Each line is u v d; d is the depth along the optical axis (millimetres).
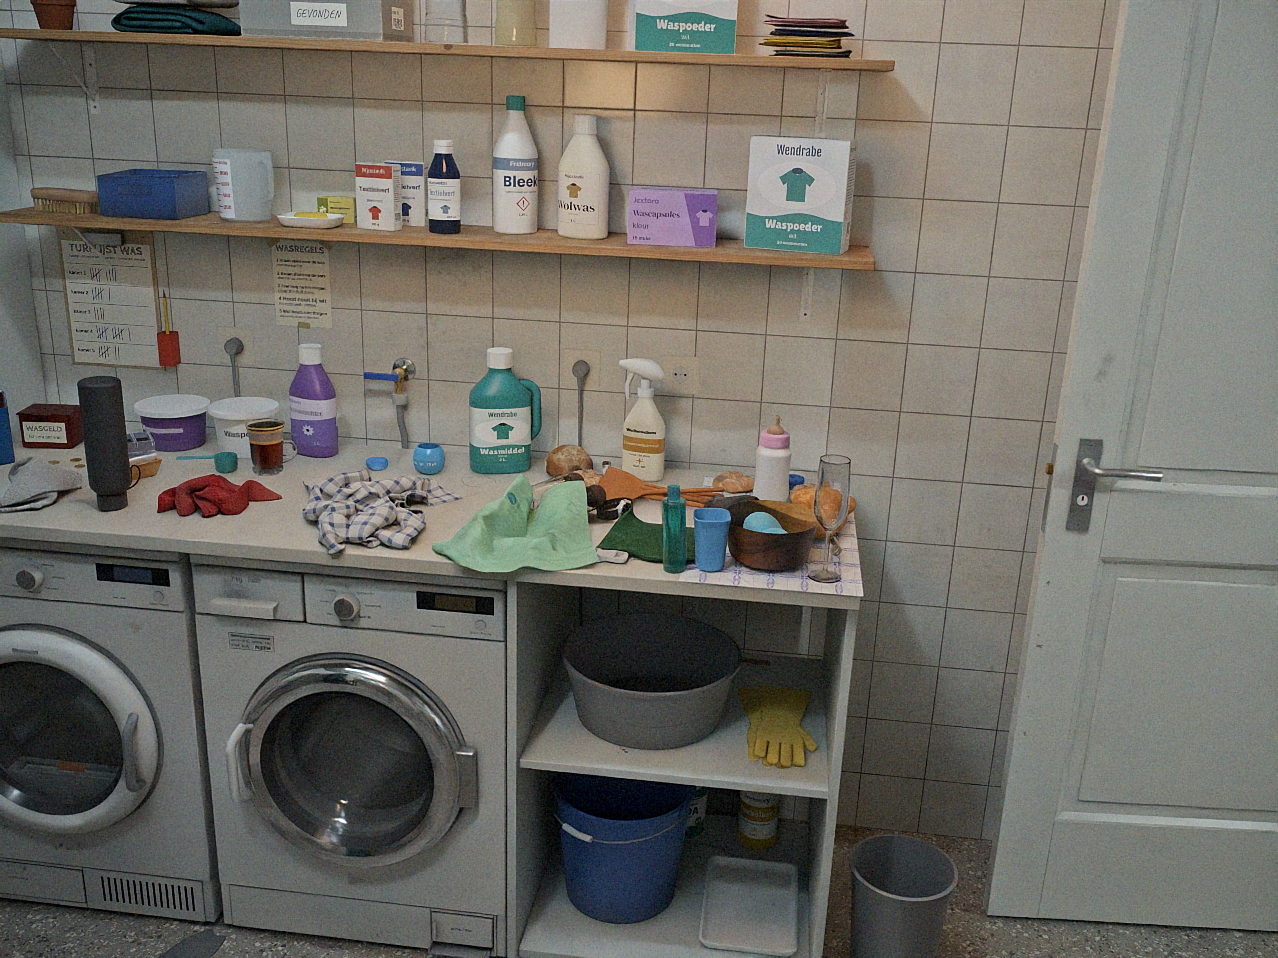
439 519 2274
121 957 2393
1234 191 2100
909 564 2679
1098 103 2332
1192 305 2166
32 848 2470
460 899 2374
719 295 2543
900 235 2458
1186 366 2202
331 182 2572
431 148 2523
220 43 2282
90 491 2349
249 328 2700
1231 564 2316
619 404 2647
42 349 2782
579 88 2446
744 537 2061
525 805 2344
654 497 2376
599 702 2270
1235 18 2011
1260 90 2045
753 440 2634
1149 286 2158
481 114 2487
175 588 2227
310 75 2507
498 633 2172
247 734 2259
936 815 2870
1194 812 2507
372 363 2690
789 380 2582
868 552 2683
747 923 2473
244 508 2279
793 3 2345
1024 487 2591
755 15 2361
